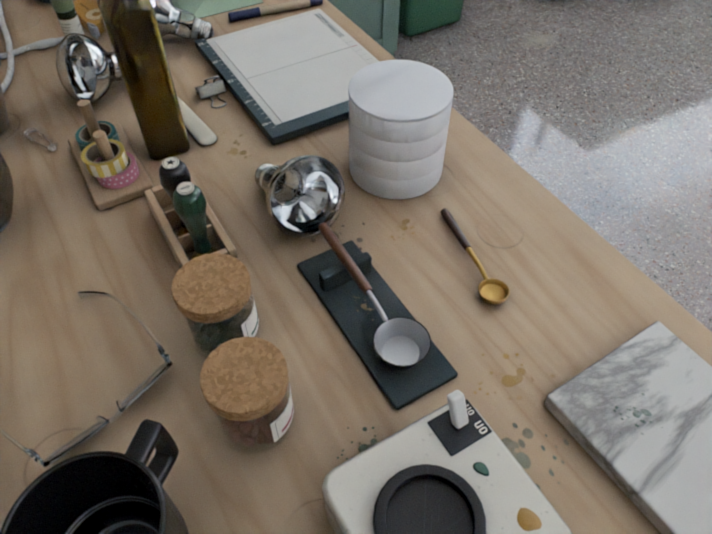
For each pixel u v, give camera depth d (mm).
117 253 564
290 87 725
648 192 1937
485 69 2398
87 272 549
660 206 1895
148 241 574
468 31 2592
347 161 652
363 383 477
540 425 454
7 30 819
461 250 569
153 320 515
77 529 380
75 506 374
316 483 425
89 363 487
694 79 2365
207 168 643
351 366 487
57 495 354
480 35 2570
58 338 503
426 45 2514
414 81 576
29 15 859
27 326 510
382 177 593
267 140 675
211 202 609
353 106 559
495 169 645
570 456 439
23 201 609
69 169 641
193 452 439
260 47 784
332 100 708
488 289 536
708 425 437
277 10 856
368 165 591
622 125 2167
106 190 603
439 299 531
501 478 378
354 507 366
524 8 2730
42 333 506
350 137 598
